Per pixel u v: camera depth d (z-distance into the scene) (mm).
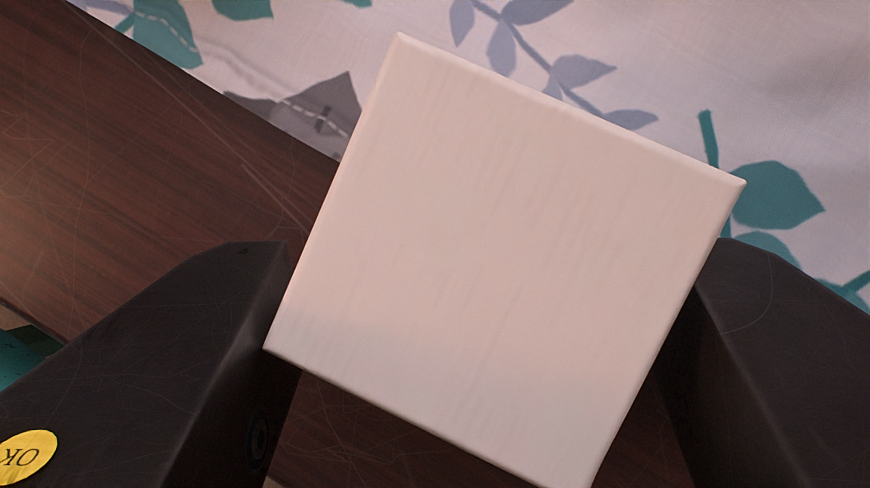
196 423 67
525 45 115
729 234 113
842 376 69
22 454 63
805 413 64
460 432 84
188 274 93
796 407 65
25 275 134
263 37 122
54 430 66
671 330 95
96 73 129
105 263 131
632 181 78
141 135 128
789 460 59
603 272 80
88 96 129
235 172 126
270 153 125
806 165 110
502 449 83
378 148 83
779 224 111
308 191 124
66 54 129
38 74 130
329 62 121
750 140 111
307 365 86
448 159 81
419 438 125
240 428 80
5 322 985
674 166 77
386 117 82
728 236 113
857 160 109
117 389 72
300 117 122
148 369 74
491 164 81
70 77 129
